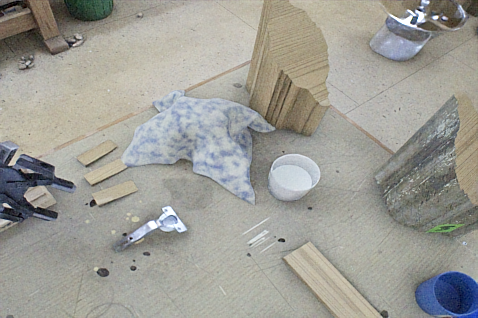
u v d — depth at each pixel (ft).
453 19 6.535
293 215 2.660
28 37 7.081
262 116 3.058
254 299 2.292
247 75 3.453
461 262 2.514
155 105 3.090
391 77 7.112
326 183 2.836
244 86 3.370
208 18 7.772
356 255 2.509
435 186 2.215
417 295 2.326
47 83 6.432
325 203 2.734
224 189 2.748
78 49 6.978
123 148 2.895
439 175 2.174
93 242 2.437
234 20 7.791
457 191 2.106
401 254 2.530
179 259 2.414
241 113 2.947
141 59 6.934
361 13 8.252
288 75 2.586
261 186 2.784
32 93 6.277
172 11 7.830
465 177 2.093
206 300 2.268
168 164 2.840
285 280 2.377
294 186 2.673
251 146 2.984
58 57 6.820
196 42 7.311
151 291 2.276
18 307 2.145
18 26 6.273
